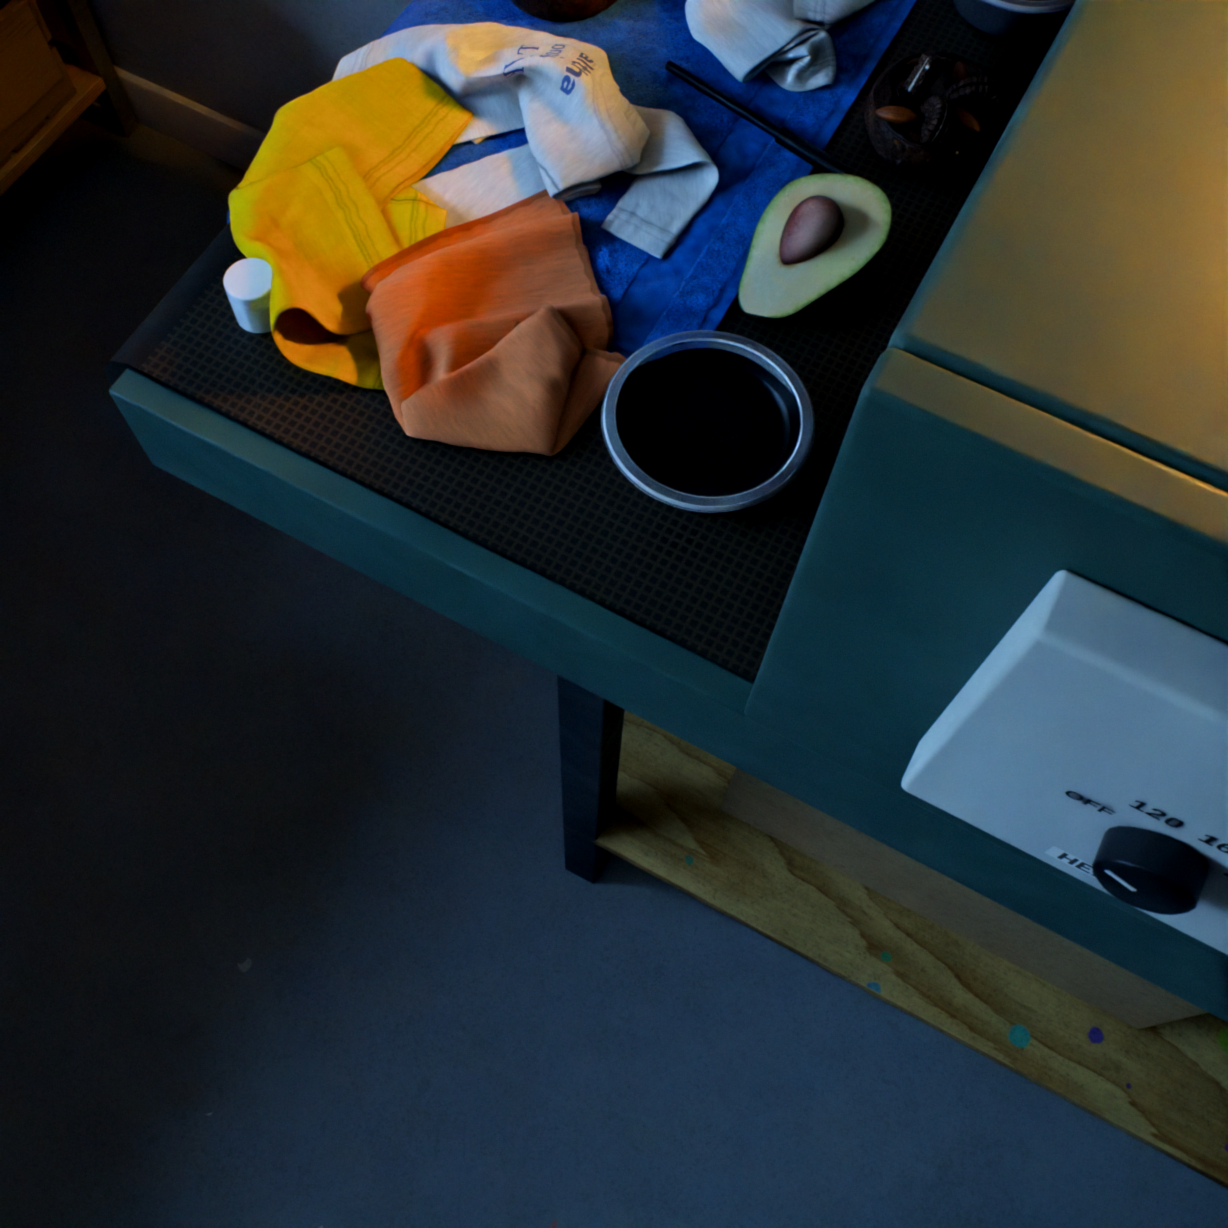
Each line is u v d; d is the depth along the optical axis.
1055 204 0.410
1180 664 0.386
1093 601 0.394
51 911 1.439
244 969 1.415
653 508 0.702
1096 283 0.396
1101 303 0.393
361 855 1.471
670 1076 1.374
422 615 1.601
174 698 1.549
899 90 0.810
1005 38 0.859
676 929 1.440
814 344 0.750
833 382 0.739
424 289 0.732
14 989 1.403
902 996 1.201
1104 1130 1.357
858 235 0.735
